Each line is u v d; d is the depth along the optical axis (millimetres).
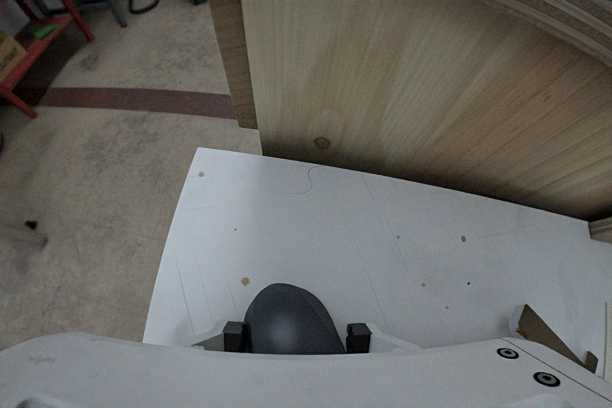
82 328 752
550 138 120
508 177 172
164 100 1091
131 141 1009
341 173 178
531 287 162
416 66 101
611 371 140
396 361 76
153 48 1212
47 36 949
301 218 166
